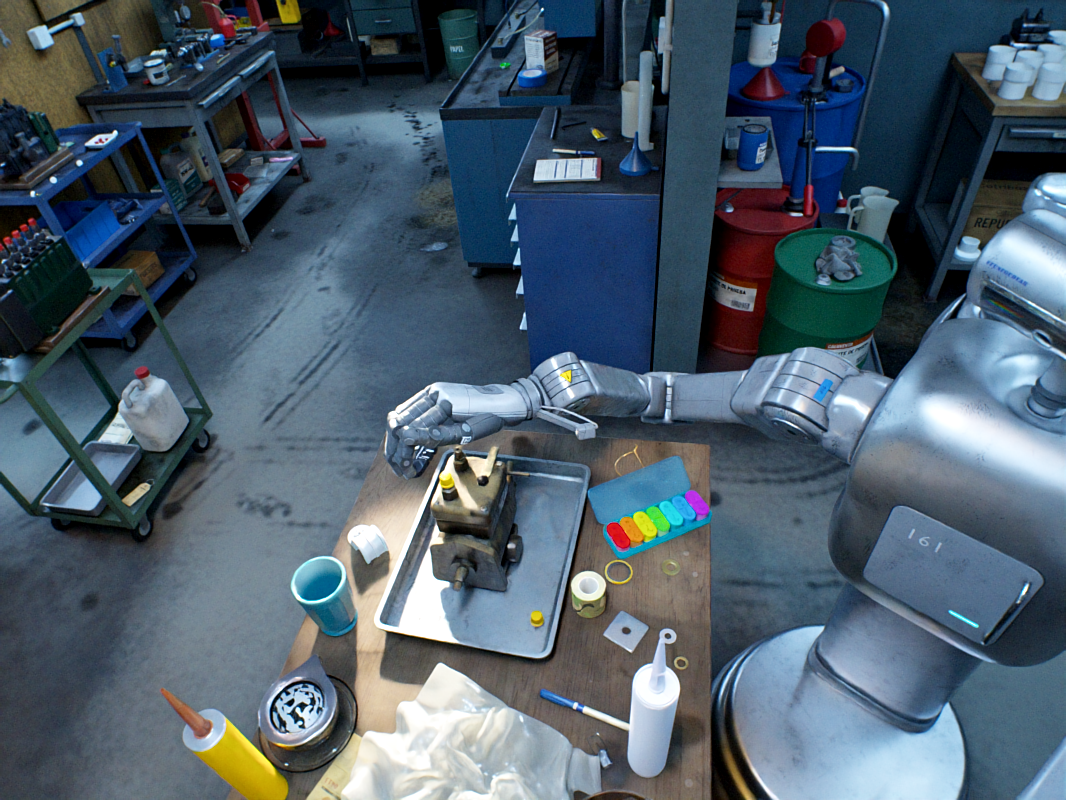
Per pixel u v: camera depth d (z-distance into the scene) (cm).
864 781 144.6
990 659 92.4
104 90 333.0
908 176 322.5
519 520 118.3
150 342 331.4
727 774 155.0
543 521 117.8
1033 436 74.8
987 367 81.2
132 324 320.0
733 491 238.3
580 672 98.3
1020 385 82.0
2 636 219.5
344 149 479.2
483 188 309.9
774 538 223.3
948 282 313.5
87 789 182.8
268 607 220.1
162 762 186.9
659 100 495.9
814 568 214.1
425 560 114.0
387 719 95.6
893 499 86.9
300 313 337.8
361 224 397.8
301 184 444.2
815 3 279.8
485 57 341.0
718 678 178.9
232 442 276.3
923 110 300.9
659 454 126.6
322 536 238.8
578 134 243.9
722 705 165.5
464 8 608.1
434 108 520.9
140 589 228.8
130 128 313.6
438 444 93.2
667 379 139.4
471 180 308.2
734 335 283.6
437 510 99.8
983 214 287.8
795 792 144.3
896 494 86.2
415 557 114.5
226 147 457.4
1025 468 74.6
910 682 140.7
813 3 280.0
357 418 280.3
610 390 114.1
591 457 127.4
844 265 224.1
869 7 277.1
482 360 300.0
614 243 222.4
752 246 253.7
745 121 233.8
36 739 193.9
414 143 475.8
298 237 393.3
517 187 218.2
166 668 207.3
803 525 225.9
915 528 86.8
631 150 216.7
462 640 100.1
